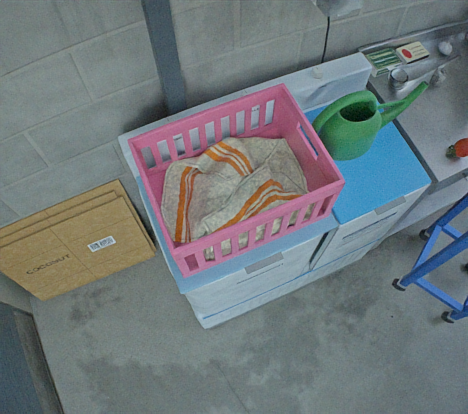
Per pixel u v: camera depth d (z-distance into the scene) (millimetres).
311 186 1092
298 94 1153
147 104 1142
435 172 1173
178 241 1046
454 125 1241
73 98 992
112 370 1705
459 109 1267
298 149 1075
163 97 1145
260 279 1241
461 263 1875
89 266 1741
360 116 1148
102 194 1425
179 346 1749
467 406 1605
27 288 1672
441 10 1281
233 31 1027
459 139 1220
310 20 1101
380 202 1097
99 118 1103
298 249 1104
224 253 1024
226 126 1148
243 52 1116
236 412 1637
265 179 1047
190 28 959
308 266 1518
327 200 1022
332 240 1195
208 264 1002
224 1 924
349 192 1110
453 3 1266
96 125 1122
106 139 1196
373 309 1802
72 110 1027
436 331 1751
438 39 1395
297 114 985
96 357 1726
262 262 1041
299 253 1154
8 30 732
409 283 1690
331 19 1130
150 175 1122
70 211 1409
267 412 1635
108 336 1764
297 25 1100
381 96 1282
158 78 1069
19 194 1226
